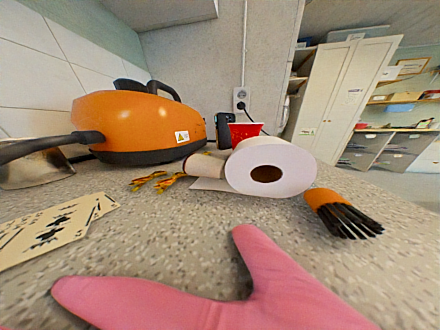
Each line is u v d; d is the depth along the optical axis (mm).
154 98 189
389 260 63
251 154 98
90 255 68
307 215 95
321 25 1090
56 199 121
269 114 466
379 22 1066
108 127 162
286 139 1865
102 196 123
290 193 111
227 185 139
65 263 64
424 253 66
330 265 61
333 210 73
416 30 1165
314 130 1547
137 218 94
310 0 332
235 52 387
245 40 368
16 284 55
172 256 66
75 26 262
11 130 193
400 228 82
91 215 95
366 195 120
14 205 112
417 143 1422
